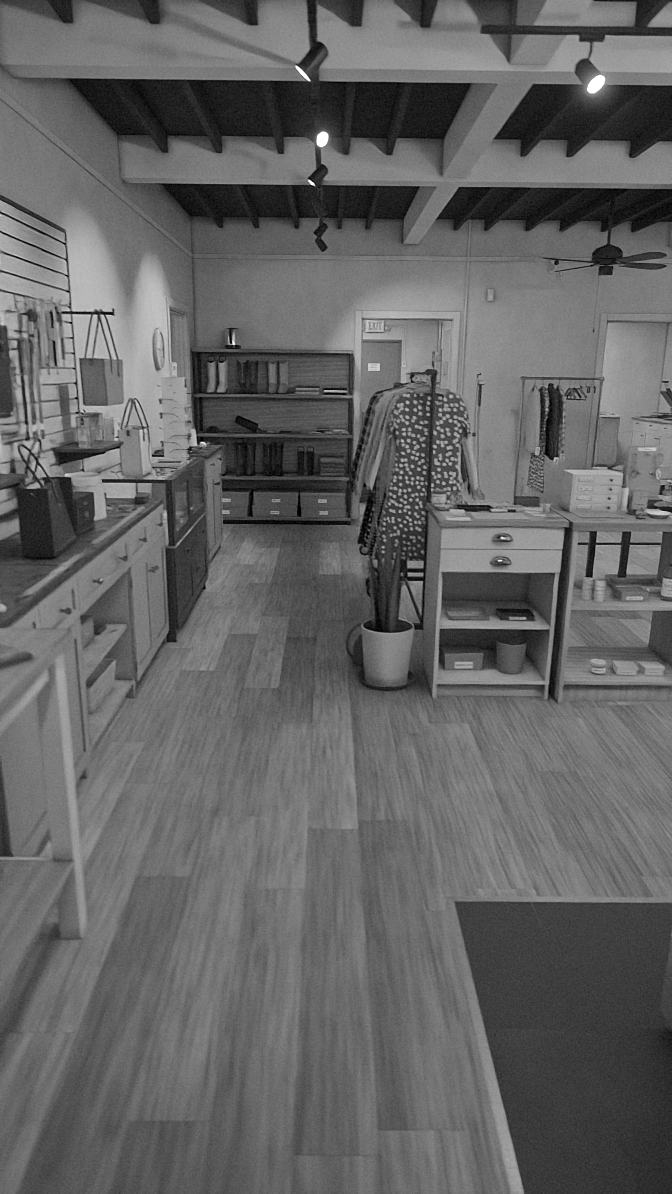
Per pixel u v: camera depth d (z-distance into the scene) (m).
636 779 3.176
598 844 2.735
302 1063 1.860
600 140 5.145
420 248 7.933
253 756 3.334
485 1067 1.852
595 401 8.340
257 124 4.882
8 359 2.687
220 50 3.261
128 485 5.423
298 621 5.130
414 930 2.306
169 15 3.226
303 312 8.096
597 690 3.915
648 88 3.910
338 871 2.574
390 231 7.889
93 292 4.620
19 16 3.225
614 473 3.882
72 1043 1.909
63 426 4.058
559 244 7.927
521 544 3.705
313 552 7.078
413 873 2.567
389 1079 1.820
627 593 3.830
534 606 4.136
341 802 2.985
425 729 3.601
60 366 4.005
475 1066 1.856
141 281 5.805
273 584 6.009
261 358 8.206
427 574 4.175
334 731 3.572
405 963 2.177
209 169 5.182
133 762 3.273
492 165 5.181
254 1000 2.044
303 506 8.288
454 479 4.447
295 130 4.997
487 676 3.968
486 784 3.126
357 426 8.402
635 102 4.419
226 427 8.398
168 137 5.129
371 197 6.877
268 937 2.271
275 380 8.114
